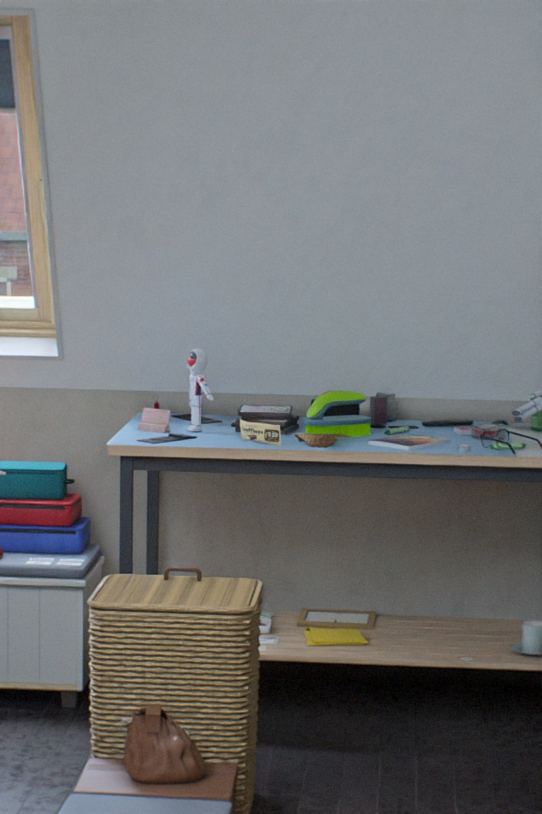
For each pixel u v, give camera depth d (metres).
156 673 5.005
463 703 6.238
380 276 6.108
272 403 6.377
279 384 6.351
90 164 5.973
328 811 5.205
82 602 6.051
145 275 6.169
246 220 6.037
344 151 5.886
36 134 6.092
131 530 5.772
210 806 4.619
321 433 5.902
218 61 5.759
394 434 6.003
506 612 6.412
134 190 6.010
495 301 6.125
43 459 6.459
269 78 5.776
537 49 5.665
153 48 5.752
